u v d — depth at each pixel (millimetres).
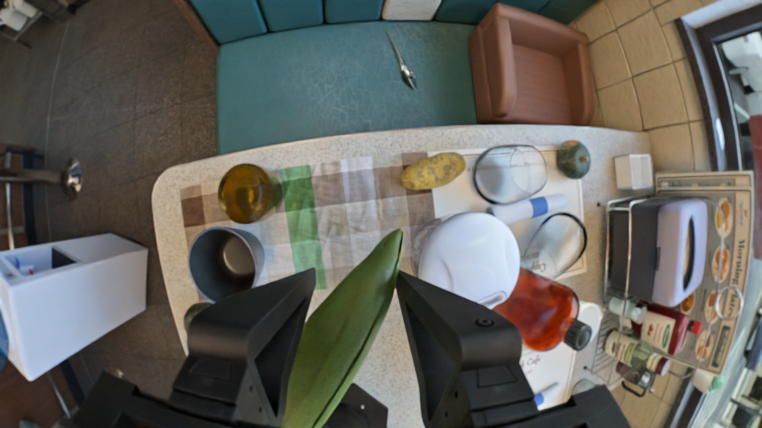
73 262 617
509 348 68
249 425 52
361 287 126
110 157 1012
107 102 983
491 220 302
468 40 689
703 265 293
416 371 105
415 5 605
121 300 860
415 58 697
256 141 669
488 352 67
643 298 349
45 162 929
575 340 233
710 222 302
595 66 627
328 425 366
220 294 338
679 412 343
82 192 996
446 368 99
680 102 368
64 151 955
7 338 284
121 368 1073
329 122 686
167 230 386
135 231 1057
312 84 674
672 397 381
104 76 964
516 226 447
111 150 1010
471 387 62
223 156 391
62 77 900
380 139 414
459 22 690
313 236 411
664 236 302
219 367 62
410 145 420
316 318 124
